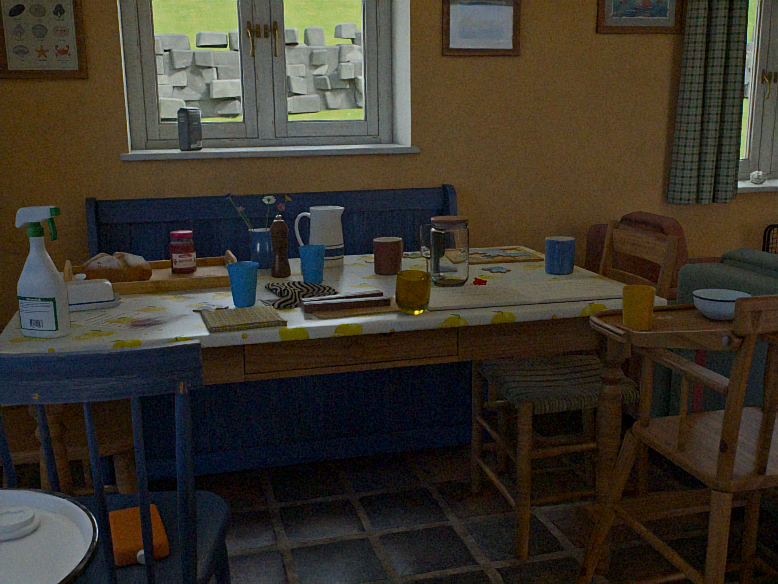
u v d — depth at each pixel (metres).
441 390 2.894
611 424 2.103
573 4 3.147
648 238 2.377
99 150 2.825
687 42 3.215
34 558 0.998
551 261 2.299
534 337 2.017
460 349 1.973
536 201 3.277
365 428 2.851
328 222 2.421
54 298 1.702
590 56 3.208
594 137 3.283
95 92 2.784
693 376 1.534
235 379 1.848
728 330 1.408
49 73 2.722
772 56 3.694
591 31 3.188
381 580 2.209
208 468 2.724
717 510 1.487
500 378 2.410
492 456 2.977
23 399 1.203
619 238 2.520
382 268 2.319
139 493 1.296
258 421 2.747
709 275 2.430
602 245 3.031
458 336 1.966
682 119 3.278
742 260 2.471
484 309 1.920
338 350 1.894
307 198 3.001
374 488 2.739
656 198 3.410
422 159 3.122
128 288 2.122
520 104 3.176
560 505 2.610
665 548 1.632
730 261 2.517
